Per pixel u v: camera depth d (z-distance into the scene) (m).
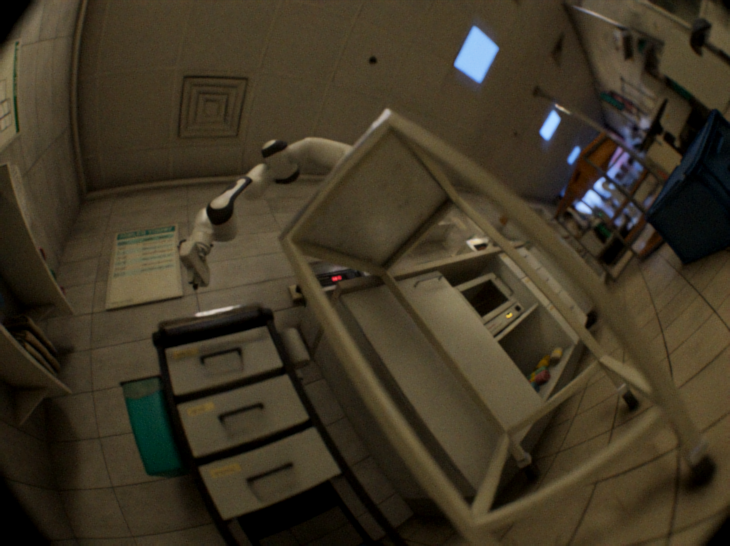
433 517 0.629
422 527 0.588
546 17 1.945
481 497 0.324
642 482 0.181
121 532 0.230
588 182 1.658
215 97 1.375
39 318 0.411
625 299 1.252
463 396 0.719
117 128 1.046
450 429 0.622
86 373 0.563
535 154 4.552
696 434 0.105
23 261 0.319
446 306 0.996
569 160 5.923
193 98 1.278
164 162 1.480
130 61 0.799
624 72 2.281
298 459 0.454
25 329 0.276
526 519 0.345
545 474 0.483
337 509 0.677
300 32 1.342
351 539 0.592
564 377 1.038
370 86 1.995
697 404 0.188
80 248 0.873
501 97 2.857
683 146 0.943
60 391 0.364
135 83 0.933
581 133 5.122
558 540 0.212
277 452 0.449
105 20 0.456
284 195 1.979
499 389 0.781
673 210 0.585
